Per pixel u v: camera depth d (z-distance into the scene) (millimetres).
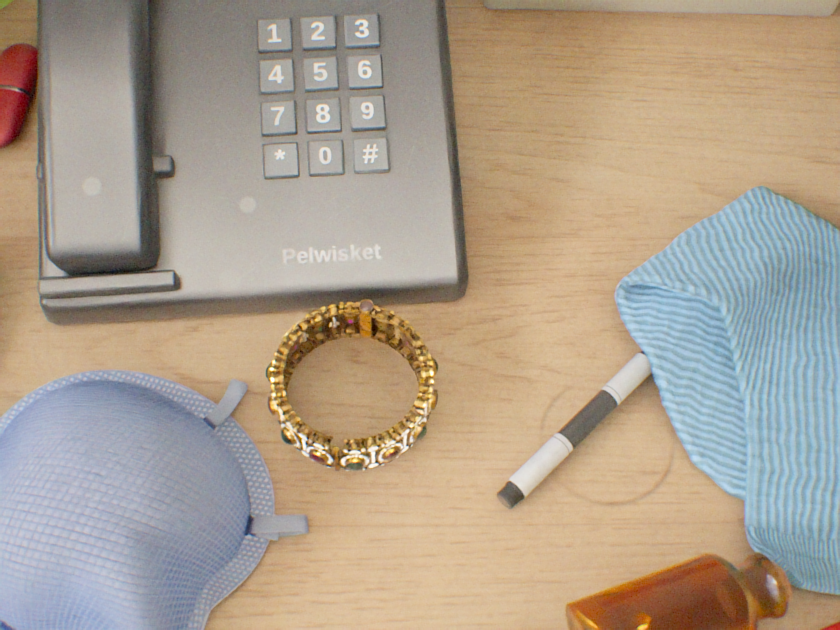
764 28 636
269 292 538
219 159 547
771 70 624
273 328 551
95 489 465
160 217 541
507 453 527
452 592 499
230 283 537
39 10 558
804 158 600
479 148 597
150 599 464
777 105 614
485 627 493
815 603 500
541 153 597
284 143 546
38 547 459
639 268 548
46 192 509
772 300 541
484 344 550
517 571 503
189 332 549
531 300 560
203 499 480
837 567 501
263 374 541
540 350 549
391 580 501
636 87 616
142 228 509
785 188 591
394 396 537
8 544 464
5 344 544
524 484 510
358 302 530
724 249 550
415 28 563
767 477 515
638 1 632
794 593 501
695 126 606
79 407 494
